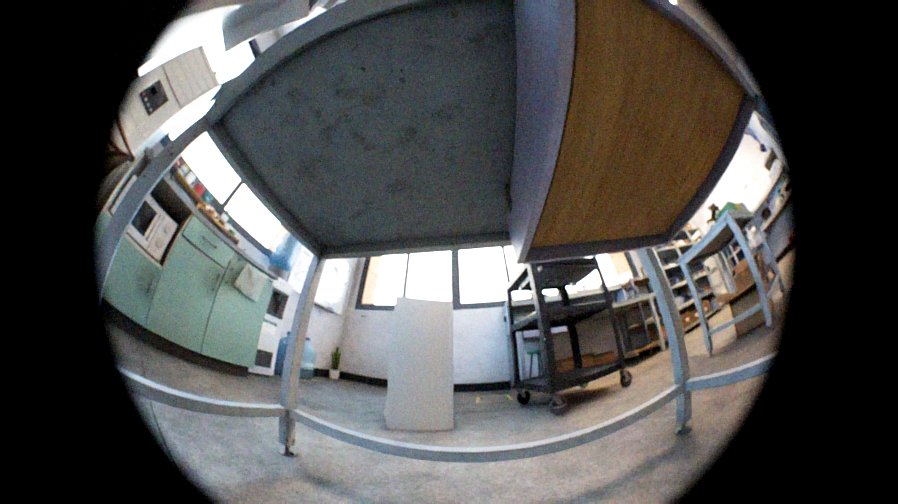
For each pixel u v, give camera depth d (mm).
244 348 786
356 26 163
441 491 237
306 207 480
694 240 2160
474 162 383
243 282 885
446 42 198
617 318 2139
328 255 633
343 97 260
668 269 1971
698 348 565
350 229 565
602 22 72
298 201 458
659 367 771
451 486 260
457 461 252
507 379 2059
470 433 676
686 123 115
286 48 144
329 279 2605
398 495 206
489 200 470
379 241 616
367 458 371
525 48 155
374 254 620
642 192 241
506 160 375
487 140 340
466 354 2340
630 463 132
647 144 169
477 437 619
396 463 371
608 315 2164
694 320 1334
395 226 554
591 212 295
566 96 135
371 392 1641
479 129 322
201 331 506
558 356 2086
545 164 203
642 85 109
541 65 138
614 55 96
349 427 613
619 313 2123
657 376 628
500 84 251
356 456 367
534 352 1813
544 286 1783
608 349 1936
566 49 98
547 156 194
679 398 171
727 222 330
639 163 198
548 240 367
